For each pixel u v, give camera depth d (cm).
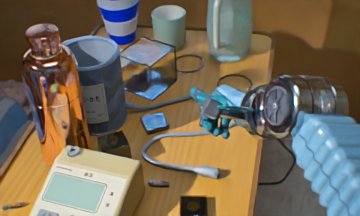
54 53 75.5
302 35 142.8
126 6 109.8
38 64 74.7
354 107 152.6
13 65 170.0
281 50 146.7
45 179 84.8
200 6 144.1
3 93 148.2
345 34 140.0
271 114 57.2
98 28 122.5
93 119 90.1
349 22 137.8
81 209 73.2
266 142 144.7
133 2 110.5
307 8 138.0
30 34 74.3
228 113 59.9
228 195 80.1
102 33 121.2
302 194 129.0
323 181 50.8
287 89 55.2
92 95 87.3
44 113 78.6
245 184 81.7
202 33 119.0
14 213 79.4
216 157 86.8
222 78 104.3
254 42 114.8
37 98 77.1
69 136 81.5
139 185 77.8
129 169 75.7
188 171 84.6
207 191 81.0
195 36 118.1
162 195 80.8
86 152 79.0
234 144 89.1
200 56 111.4
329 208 49.8
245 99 63.2
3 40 165.0
